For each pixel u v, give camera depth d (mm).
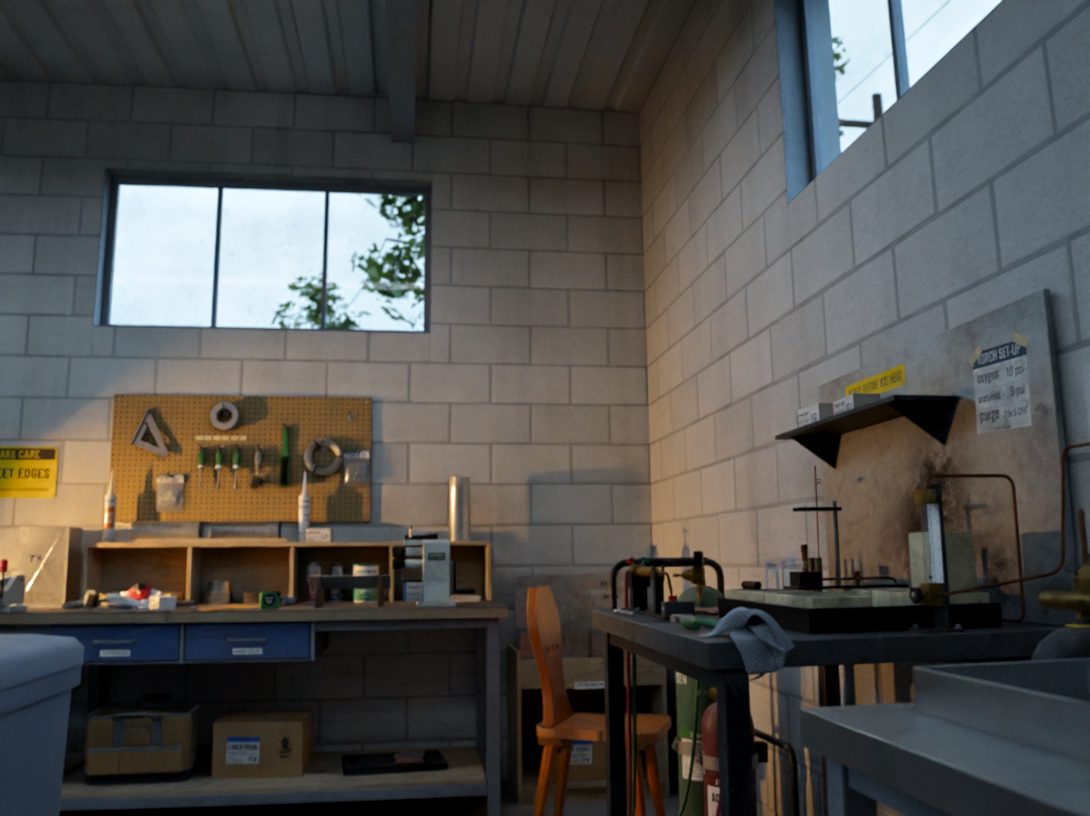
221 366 4305
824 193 2615
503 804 3805
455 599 3959
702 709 2763
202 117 4478
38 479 4099
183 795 3352
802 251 2766
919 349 2071
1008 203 1790
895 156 2224
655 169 4487
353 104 4603
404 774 3606
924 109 2093
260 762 3559
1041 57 1688
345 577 3612
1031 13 1714
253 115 4517
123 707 3678
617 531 4462
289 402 4309
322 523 4262
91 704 3909
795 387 2809
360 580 3631
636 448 4542
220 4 3815
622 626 2057
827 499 2531
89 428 4172
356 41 4121
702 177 3749
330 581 3616
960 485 1907
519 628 4195
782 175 2920
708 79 3674
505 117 4712
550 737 3145
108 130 4397
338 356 4393
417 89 4604
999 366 1780
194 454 4208
